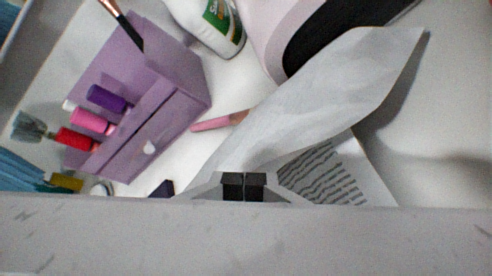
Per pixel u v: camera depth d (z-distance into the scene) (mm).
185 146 413
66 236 71
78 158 698
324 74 231
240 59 399
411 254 66
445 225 77
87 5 452
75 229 74
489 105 185
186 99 461
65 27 469
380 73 204
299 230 75
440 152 195
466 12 216
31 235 71
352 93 205
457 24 218
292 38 333
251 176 132
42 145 644
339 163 202
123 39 506
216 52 404
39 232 72
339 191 203
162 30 509
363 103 192
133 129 559
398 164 211
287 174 239
